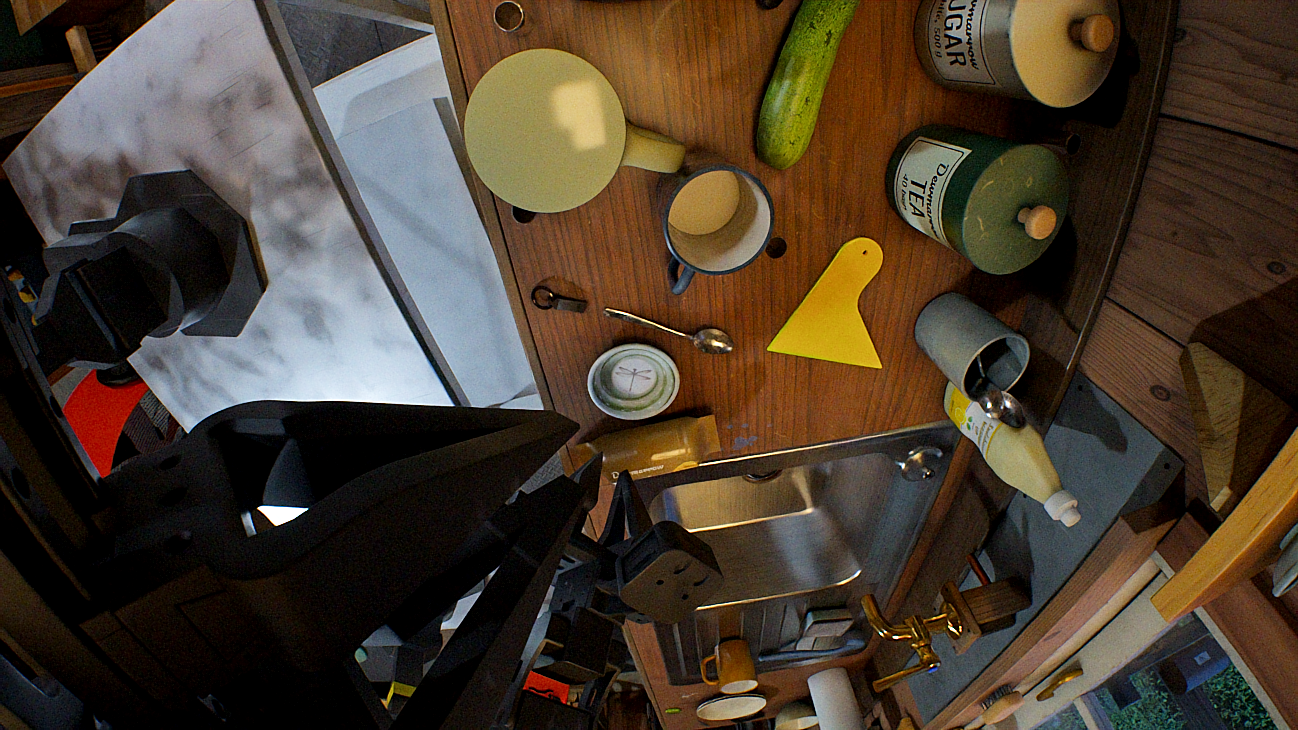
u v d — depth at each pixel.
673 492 0.873
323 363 0.518
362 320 0.490
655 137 0.343
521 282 0.435
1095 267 0.374
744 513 0.927
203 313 0.422
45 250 0.334
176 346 0.482
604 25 0.315
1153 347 0.332
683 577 0.238
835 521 0.880
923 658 0.522
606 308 0.455
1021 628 0.542
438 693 0.078
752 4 0.310
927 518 0.712
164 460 0.058
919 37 0.316
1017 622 0.551
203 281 0.393
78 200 0.356
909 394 0.552
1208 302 0.270
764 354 0.502
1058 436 0.471
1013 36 0.223
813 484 0.893
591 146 0.261
